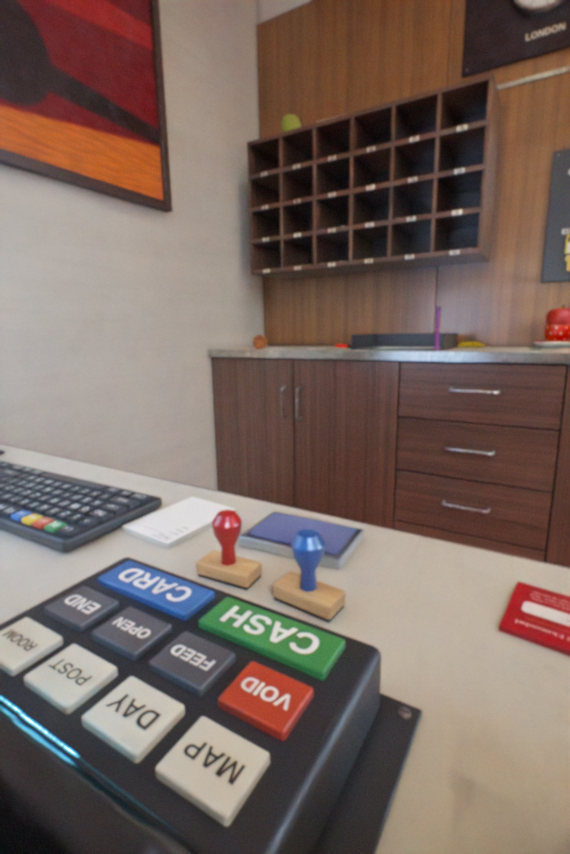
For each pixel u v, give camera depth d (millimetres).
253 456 1898
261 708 197
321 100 1889
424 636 313
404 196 1703
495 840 188
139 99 1472
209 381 1930
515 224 1614
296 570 402
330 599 333
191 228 1751
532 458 1343
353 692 211
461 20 1582
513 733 237
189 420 1845
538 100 1512
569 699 258
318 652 230
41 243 1254
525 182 1575
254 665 222
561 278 1560
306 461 1764
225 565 383
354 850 182
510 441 1366
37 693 212
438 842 187
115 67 1385
